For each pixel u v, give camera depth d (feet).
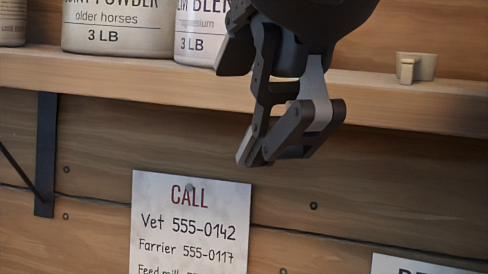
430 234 3.198
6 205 3.922
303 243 3.392
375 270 3.273
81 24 3.090
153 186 3.607
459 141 3.132
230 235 3.491
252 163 1.784
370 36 3.226
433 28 3.136
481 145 3.104
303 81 1.560
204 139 3.519
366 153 3.267
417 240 3.219
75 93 2.818
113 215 3.711
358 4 1.458
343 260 3.335
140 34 3.078
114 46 3.066
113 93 2.762
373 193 3.268
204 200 3.523
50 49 3.355
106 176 3.708
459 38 3.104
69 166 3.776
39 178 3.820
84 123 3.730
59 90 2.838
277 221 3.425
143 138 3.625
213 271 3.532
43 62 2.853
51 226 3.837
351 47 3.257
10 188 3.910
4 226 3.935
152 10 3.087
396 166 3.227
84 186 3.755
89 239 3.767
